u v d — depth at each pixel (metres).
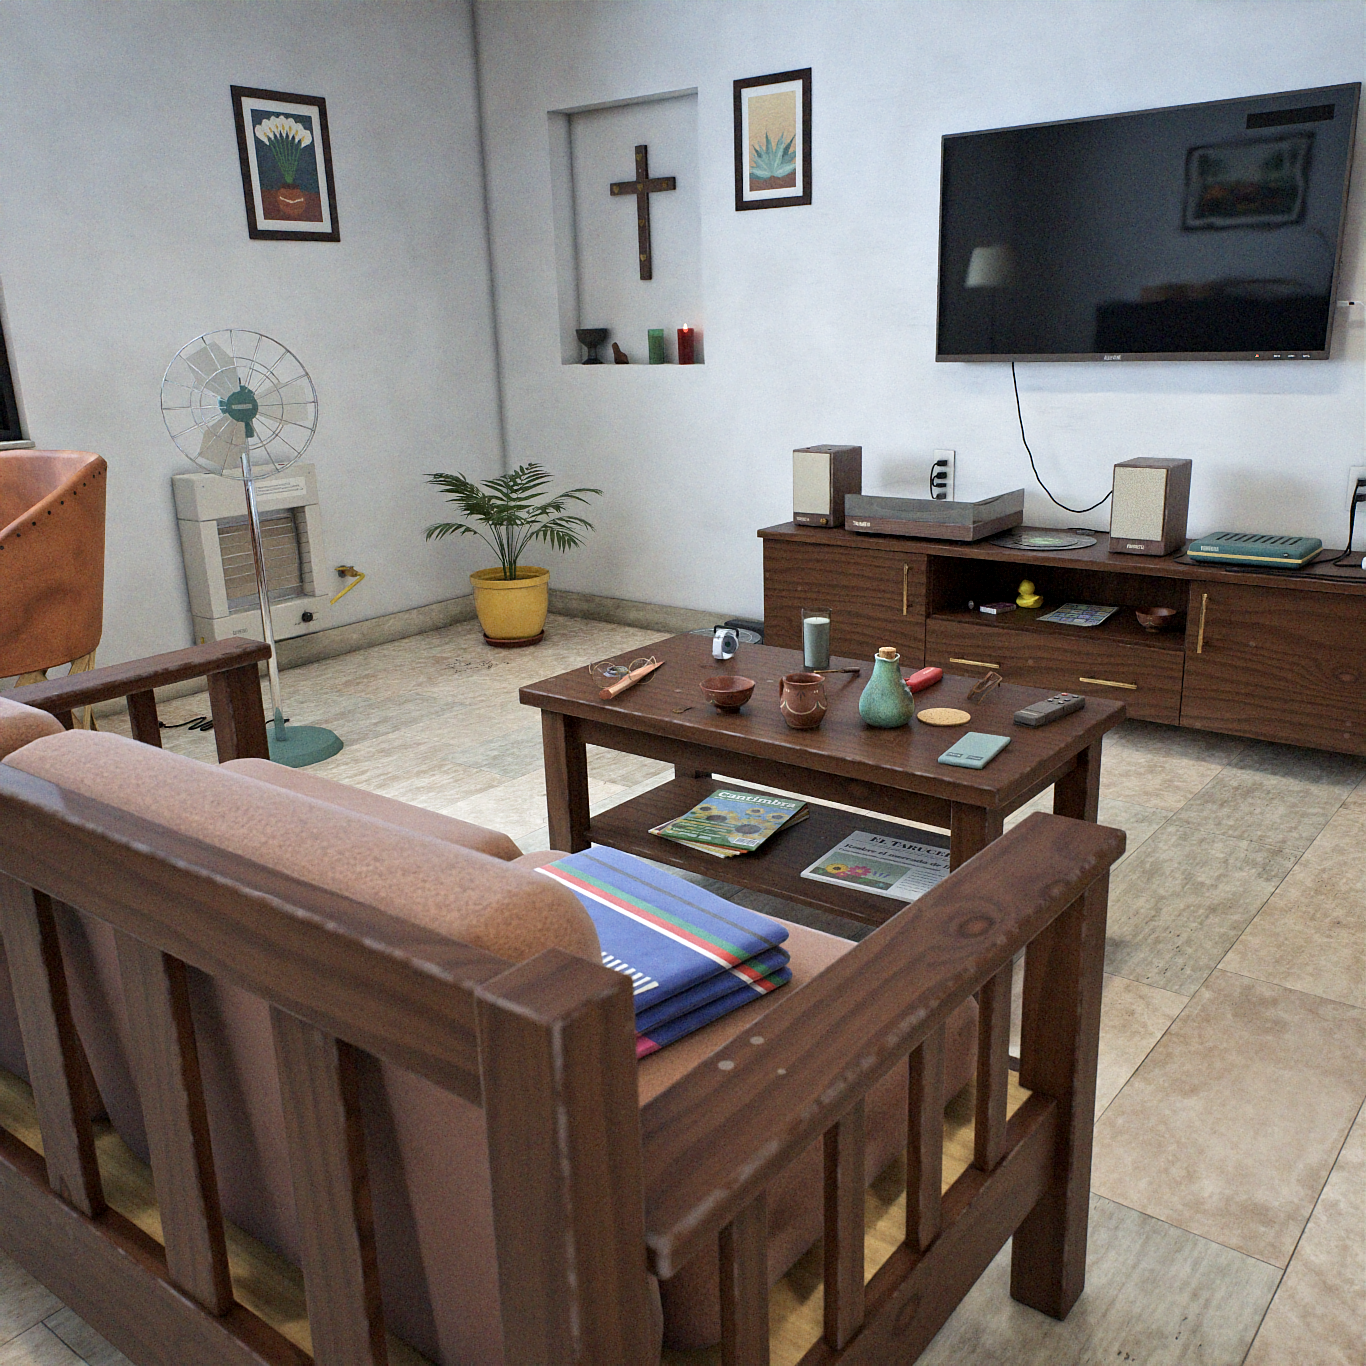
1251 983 2.299
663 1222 0.837
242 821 1.052
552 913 0.894
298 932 0.893
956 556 3.632
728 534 4.681
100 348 3.924
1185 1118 1.928
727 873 2.474
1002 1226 1.394
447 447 5.048
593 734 2.578
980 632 3.655
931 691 2.493
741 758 2.353
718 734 2.304
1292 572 3.149
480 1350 1.062
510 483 5.315
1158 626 3.458
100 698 2.153
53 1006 1.222
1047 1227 1.530
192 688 4.318
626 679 2.556
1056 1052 1.465
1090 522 3.838
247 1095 1.163
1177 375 3.587
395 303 4.752
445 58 4.769
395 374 4.799
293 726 3.833
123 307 3.961
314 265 4.461
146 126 3.937
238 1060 1.145
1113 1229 1.704
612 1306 0.802
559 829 2.677
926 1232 1.246
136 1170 1.408
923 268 3.972
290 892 0.919
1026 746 2.168
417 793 3.342
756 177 4.256
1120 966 2.369
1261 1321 1.549
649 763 3.511
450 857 0.959
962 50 3.742
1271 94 3.215
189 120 4.039
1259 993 2.266
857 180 4.039
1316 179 3.198
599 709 2.476
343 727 3.908
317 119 4.387
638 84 4.458
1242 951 2.412
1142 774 3.319
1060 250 3.619
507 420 5.238
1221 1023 2.176
